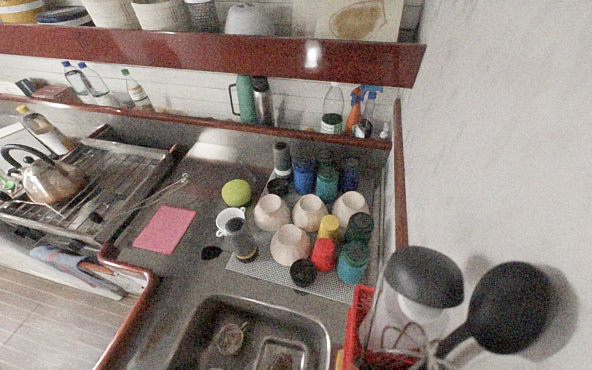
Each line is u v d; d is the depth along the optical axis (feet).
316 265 2.603
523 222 0.773
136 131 4.439
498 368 0.773
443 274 0.801
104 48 3.266
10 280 5.847
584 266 0.566
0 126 4.780
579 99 0.651
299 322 2.619
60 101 4.396
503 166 0.917
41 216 3.079
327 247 2.448
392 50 2.445
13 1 3.388
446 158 1.453
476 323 0.793
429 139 1.822
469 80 1.323
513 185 0.846
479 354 0.873
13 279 5.861
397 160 2.528
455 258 1.153
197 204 3.334
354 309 1.243
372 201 3.270
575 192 0.618
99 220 2.823
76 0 3.891
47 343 4.948
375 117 3.850
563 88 0.708
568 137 0.664
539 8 0.867
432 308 0.860
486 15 1.255
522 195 0.796
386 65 2.563
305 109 4.057
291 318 2.588
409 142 2.412
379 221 3.059
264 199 3.018
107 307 5.368
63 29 3.201
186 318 2.396
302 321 2.550
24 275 5.918
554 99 0.733
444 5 2.019
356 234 2.485
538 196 0.731
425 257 0.858
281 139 3.714
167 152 3.666
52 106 4.464
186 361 2.431
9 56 4.931
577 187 0.615
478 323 0.789
